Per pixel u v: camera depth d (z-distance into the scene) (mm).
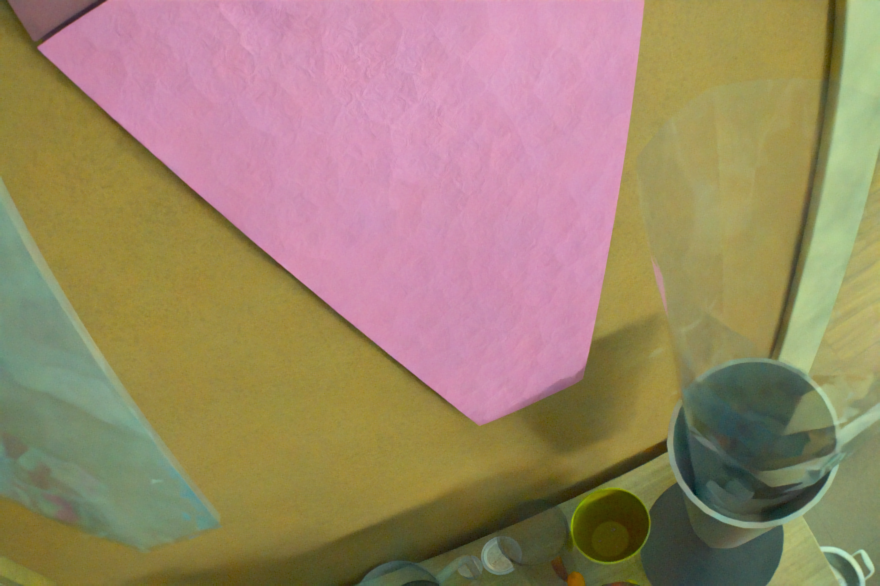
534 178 400
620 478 821
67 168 313
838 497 1446
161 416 487
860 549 1331
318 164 345
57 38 242
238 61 287
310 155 339
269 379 495
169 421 494
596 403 691
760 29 389
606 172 416
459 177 382
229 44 279
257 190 344
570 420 700
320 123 327
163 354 440
